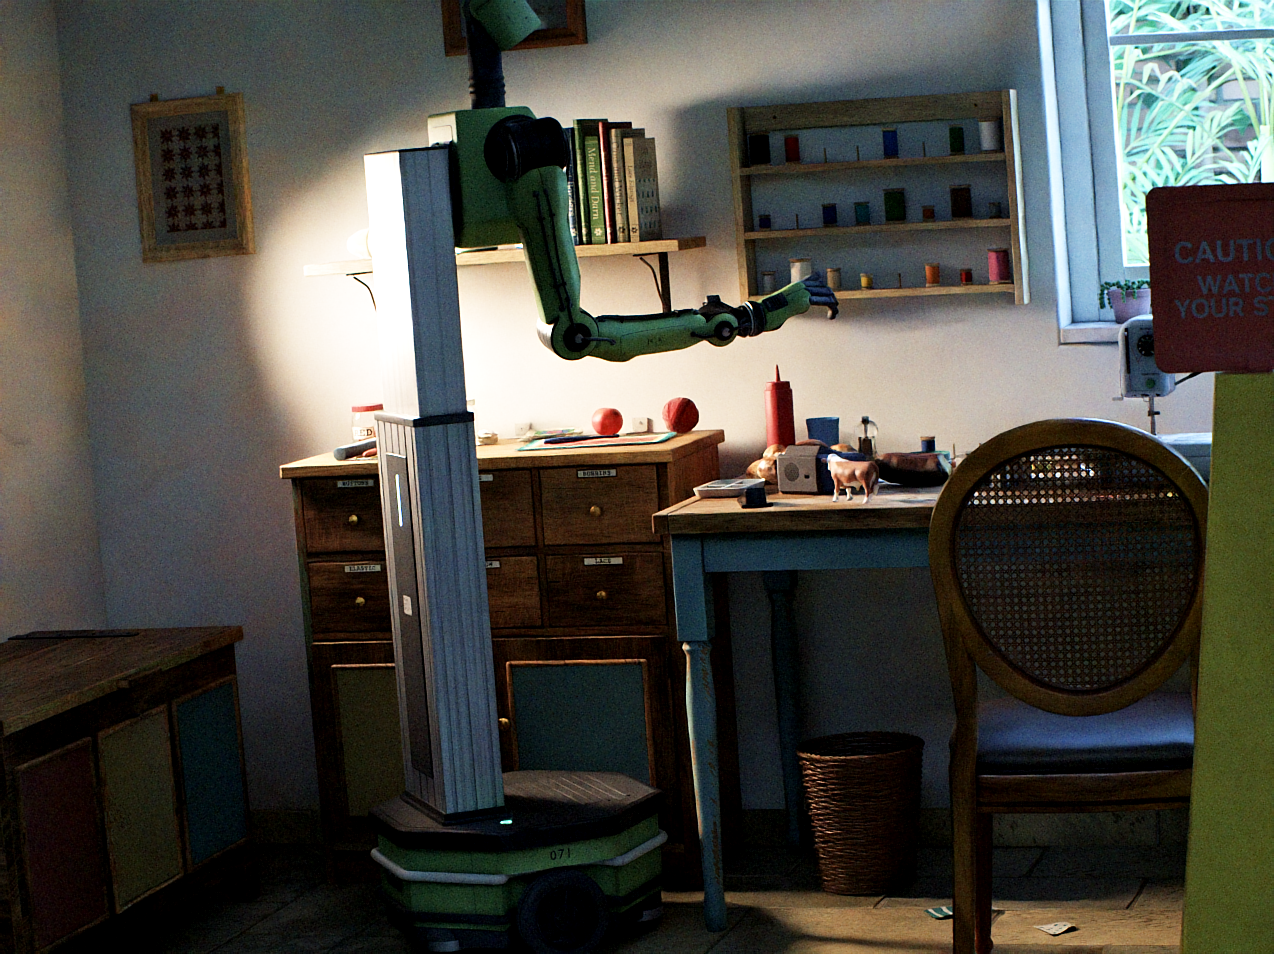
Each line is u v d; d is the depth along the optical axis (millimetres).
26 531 6040
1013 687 4404
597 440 5726
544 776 5549
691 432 5788
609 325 5183
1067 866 5588
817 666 5867
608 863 5207
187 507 6256
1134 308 5545
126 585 6340
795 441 5794
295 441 6145
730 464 5846
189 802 5555
